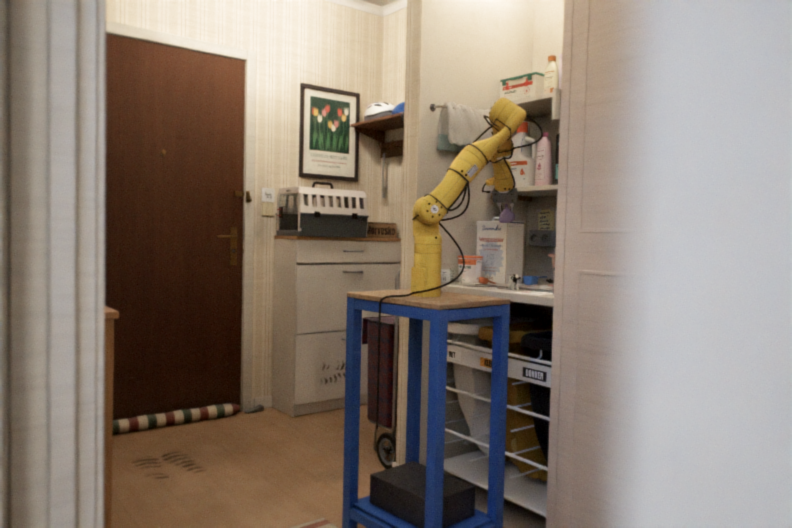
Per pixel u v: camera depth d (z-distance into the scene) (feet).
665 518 0.287
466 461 9.030
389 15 13.865
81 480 2.803
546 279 9.437
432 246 6.730
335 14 13.301
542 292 7.580
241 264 12.308
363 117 13.854
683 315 0.279
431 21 8.765
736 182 0.261
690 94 0.276
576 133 6.647
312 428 11.458
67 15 2.645
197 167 11.693
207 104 11.748
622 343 6.233
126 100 10.890
